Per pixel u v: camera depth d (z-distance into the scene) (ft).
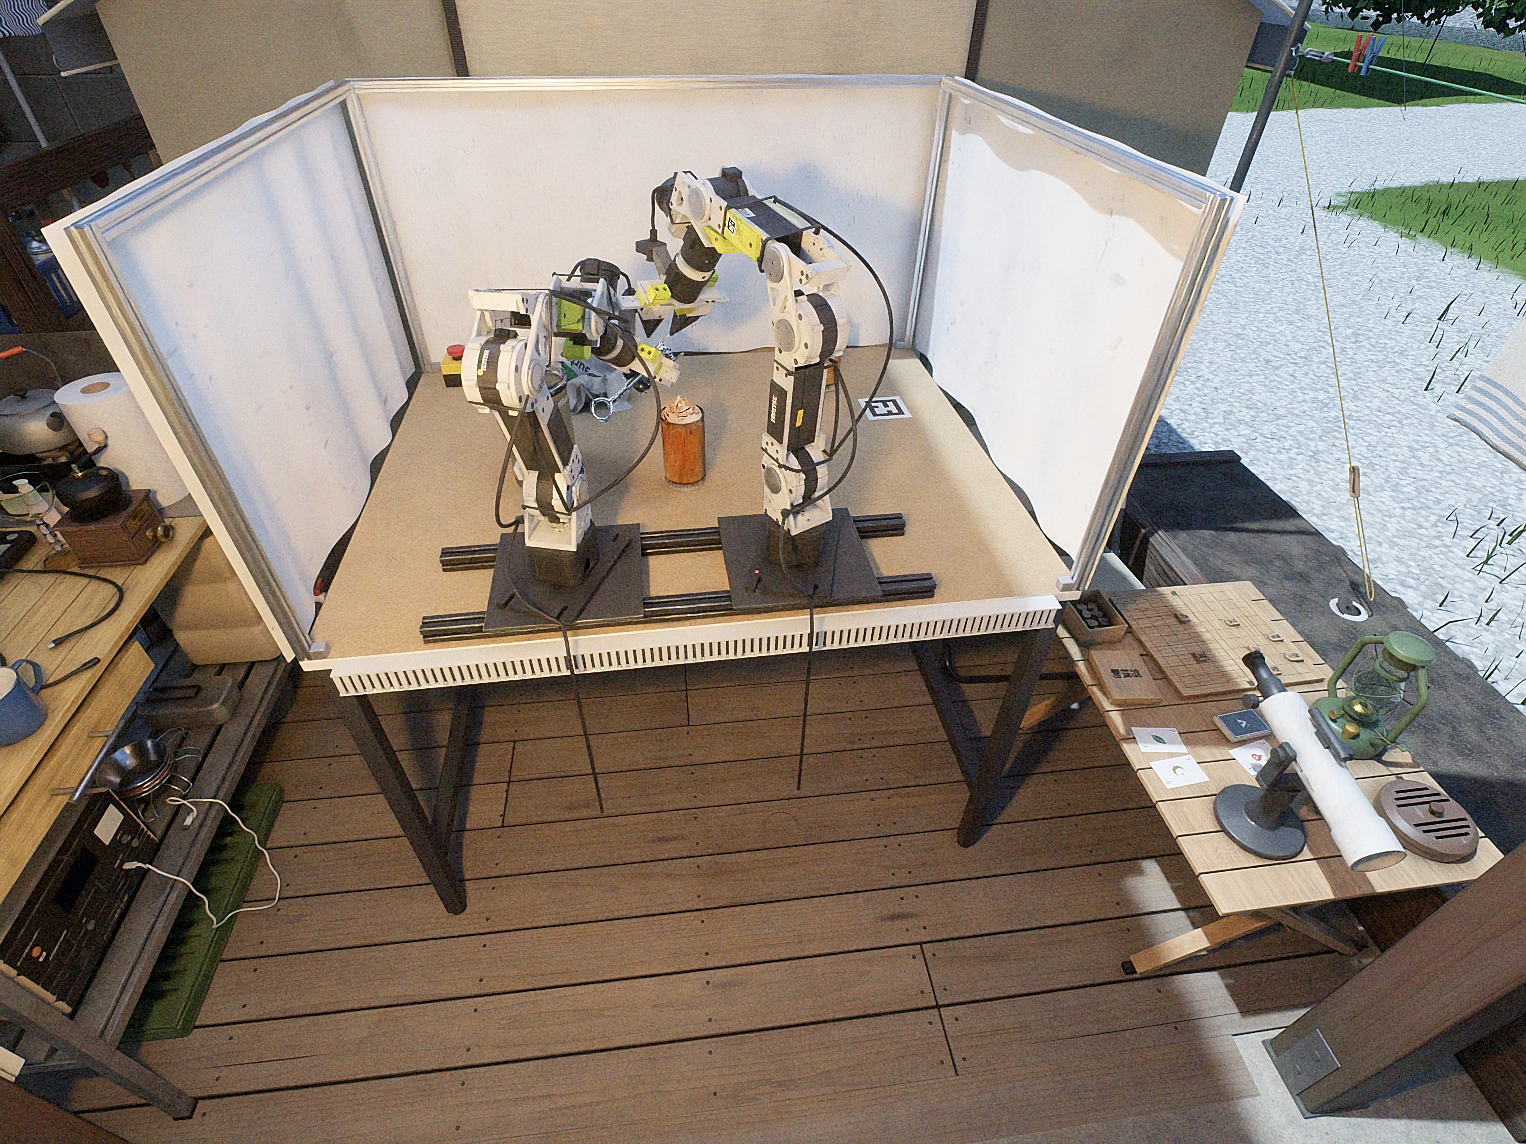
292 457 3.743
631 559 3.909
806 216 3.144
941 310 5.669
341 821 5.756
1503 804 5.226
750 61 5.164
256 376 3.447
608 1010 4.772
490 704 6.662
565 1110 4.355
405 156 4.931
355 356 4.579
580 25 4.920
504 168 5.075
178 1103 4.184
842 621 3.764
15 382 5.341
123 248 2.579
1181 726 4.849
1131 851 5.661
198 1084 4.412
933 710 6.678
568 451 3.338
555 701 6.693
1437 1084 4.523
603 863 5.536
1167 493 8.170
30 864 3.793
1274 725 4.021
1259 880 4.050
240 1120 4.281
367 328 4.909
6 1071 2.908
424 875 5.436
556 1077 4.482
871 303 6.063
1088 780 6.139
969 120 4.913
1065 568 4.091
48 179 6.124
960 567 4.085
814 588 3.755
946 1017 4.769
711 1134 4.286
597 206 5.294
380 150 4.890
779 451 3.489
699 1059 4.569
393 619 3.713
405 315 6.040
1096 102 5.644
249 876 5.342
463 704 5.788
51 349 5.281
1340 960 5.058
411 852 5.571
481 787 6.008
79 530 4.137
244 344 3.361
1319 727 3.813
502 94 4.805
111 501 4.167
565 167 5.123
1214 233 2.800
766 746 6.357
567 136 5.005
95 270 2.343
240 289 3.345
